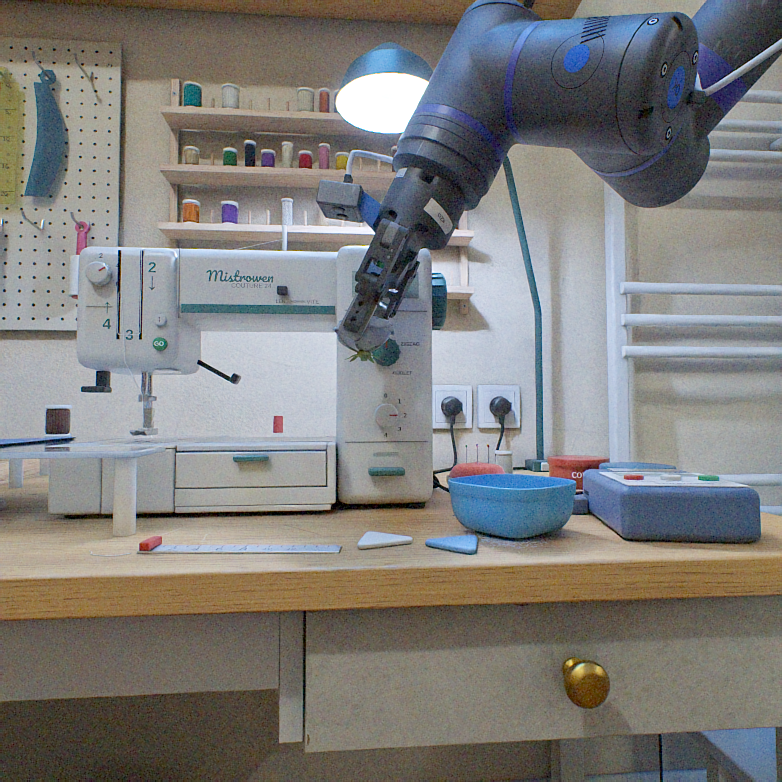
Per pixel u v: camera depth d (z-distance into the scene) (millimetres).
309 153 1014
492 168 520
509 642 413
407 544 452
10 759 979
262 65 1072
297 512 601
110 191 1019
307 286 641
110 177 1020
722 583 408
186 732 1006
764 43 489
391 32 1097
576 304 1106
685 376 1119
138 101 1048
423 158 502
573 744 981
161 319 613
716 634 427
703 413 1119
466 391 1071
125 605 372
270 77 1072
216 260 634
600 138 454
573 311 1105
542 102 462
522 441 1084
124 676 407
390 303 566
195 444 584
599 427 1099
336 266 645
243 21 1073
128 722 998
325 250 1067
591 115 441
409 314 625
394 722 403
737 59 495
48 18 1041
